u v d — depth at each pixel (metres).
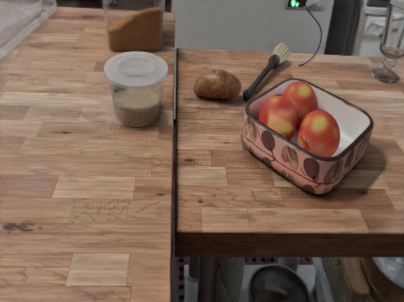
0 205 0.566
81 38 1.011
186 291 1.292
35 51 0.938
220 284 0.972
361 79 0.997
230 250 0.606
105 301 0.465
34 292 0.467
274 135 0.659
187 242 0.593
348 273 1.118
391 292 1.081
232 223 0.601
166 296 0.475
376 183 0.696
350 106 0.750
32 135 0.693
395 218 0.634
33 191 0.591
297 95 0.744
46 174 0.621
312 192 0.650
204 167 0.696
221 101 0.868
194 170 0.688
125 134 0.715
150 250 0.525
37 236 0.529
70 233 0.537
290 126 0.700
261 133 0.680
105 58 0.936
